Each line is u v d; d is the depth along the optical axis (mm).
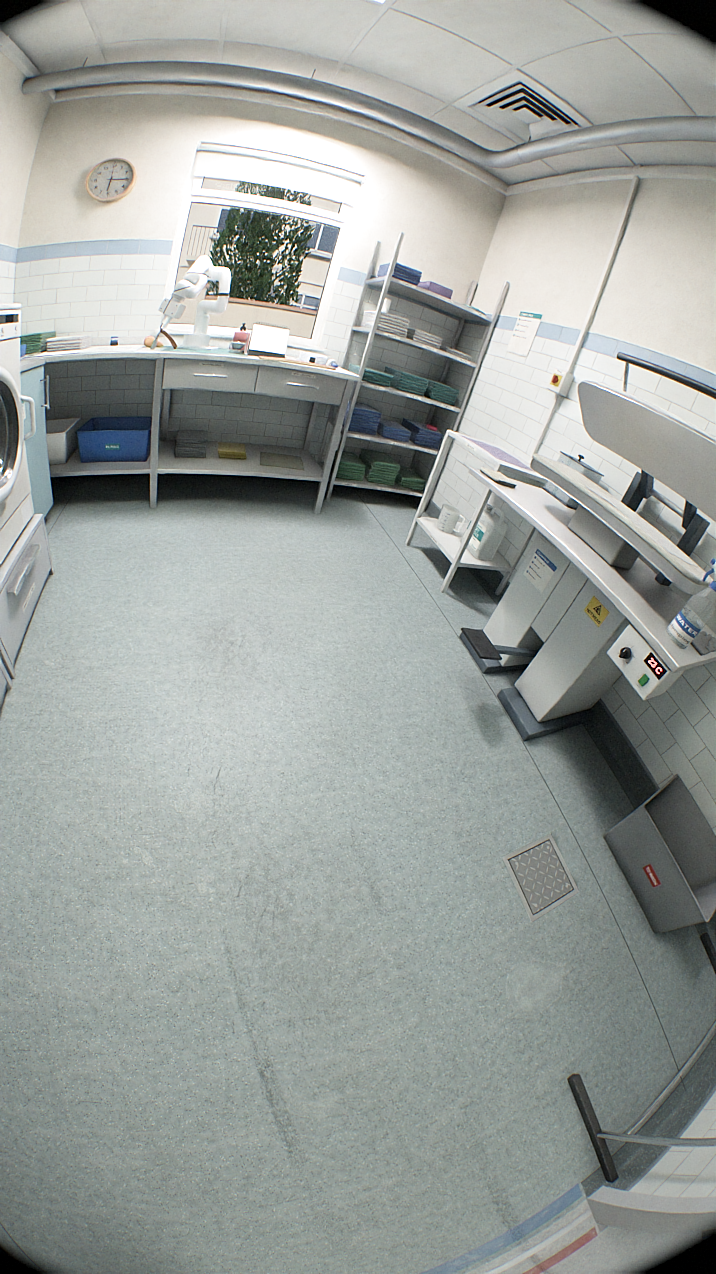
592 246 1086
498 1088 496
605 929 865
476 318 1939
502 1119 422
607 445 1163
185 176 1060
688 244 654
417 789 1171
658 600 1018
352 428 2322
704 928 841
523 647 1583
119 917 682
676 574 804
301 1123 409
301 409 2432
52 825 780
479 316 1839
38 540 1244
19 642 1095
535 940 836
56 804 825
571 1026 623
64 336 1482
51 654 1163
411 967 755
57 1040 402
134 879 764
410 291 1754
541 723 1444
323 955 747
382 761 1222
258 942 739
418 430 2445
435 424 2675
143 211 1152
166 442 2231
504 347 1881
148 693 1180
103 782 922
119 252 1294
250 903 809
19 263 1065
